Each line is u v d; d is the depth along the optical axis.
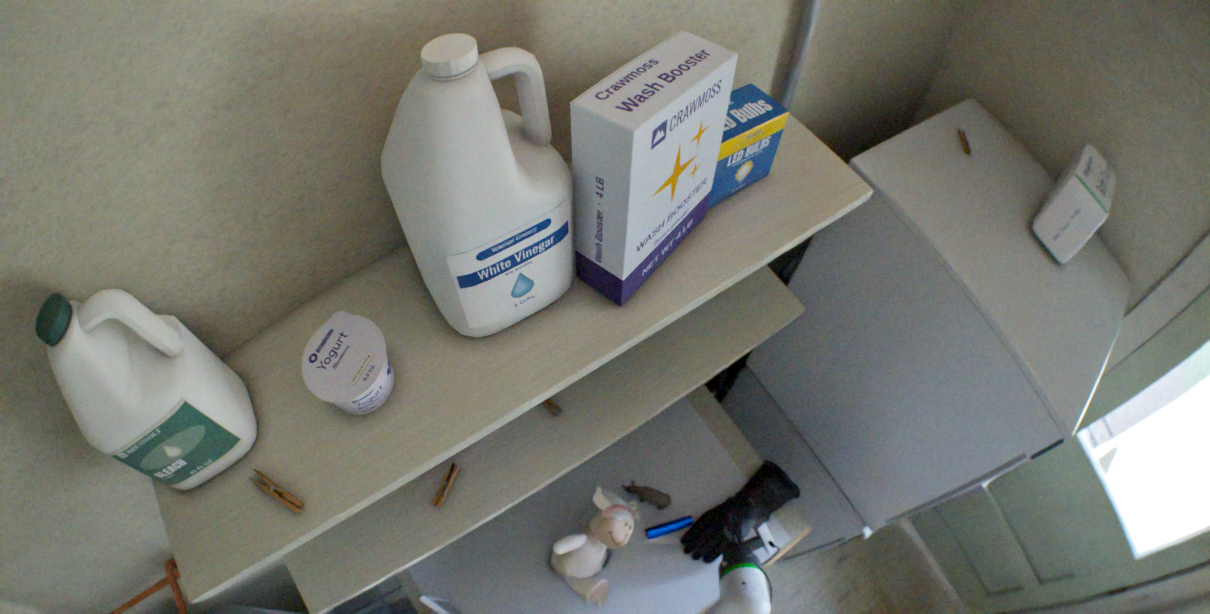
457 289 0.495
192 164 0.377
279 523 0.498
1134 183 0.685
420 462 0.529
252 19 0.313
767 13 0.643
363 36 0.394
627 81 0.418
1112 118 0.666
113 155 0.307
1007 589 1.678
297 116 0.418
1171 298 0.673
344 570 0.785
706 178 0.574
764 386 1.571
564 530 1.396
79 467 0.505
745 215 0.656
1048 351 0.694
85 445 0.492
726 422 1.519
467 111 0.377
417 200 0.419
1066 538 1.275
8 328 0.309
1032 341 0.702
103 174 0.311
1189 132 0.459
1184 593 0.688
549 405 0.906
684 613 1.297
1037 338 0.705
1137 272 0.772
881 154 0.867
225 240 0.466
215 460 0.490
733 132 0.563
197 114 0.344
